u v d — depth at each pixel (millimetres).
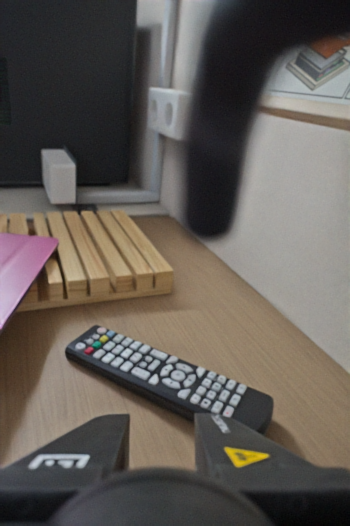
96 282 448
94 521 60
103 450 125
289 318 473
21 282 393
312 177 418
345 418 332
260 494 86
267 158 488
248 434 141
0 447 276
